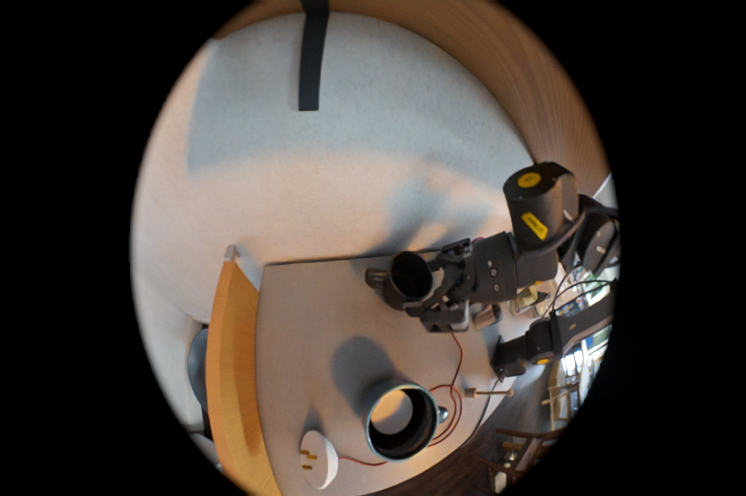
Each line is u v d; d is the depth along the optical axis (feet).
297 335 0.633
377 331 0.750
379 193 0.726
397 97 0.388
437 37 0.166
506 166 0.693
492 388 0.550
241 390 0.280
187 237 0.410
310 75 0.257
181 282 0.608
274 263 0.913
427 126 0.492
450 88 0.353
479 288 0.397
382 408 0.445
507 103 0.298
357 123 0.445
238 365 0.329
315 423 0.393
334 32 0.166
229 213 0.503
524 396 1.856
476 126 0.485
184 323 1.028
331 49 0.213
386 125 0.472
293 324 0.659
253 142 0.349
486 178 0.767
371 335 0.730
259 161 0.416
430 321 0.470
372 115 0.432
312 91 0.301
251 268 0.874
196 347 1.099
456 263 0.570
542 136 0.249
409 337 0.759
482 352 0.736
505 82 0.180
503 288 0.330
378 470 0.272
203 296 0.943
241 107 0.229
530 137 0.380
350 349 0.664
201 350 1.224
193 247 0.486
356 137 0.487
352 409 0.481
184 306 0.972
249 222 0.600
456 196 0.856
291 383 0.481
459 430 0.410
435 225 1.048
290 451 0.248
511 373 0.507
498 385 0.569
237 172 0.394
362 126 0.458
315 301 0.768
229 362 0.278
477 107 0.405
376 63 0.280
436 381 0.615
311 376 0.534
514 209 0.253
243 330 0.449
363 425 0.343
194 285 0.743
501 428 1.393
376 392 0.436
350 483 0.198
